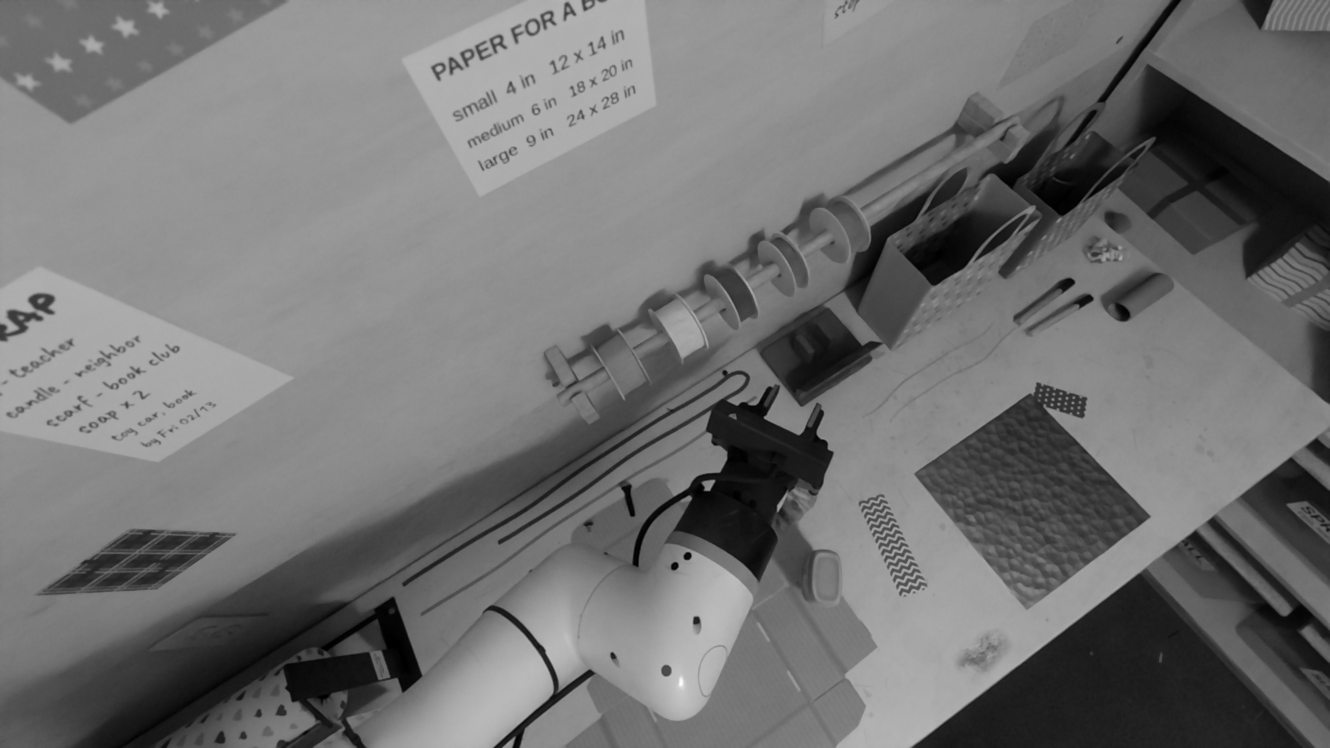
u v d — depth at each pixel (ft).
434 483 2.510
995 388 3.127
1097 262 3.351
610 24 1.151
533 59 1.120
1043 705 4.943
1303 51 2.785
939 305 2.966
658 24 1.215
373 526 2.516
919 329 3.195
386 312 1.444
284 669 2.179
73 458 1.273
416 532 2.831
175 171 0.934
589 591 1.773
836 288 3.390
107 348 1.110
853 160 2.143
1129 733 4.800
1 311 0.956
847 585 2.825
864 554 2.872
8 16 0.700
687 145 1.568
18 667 1.783
